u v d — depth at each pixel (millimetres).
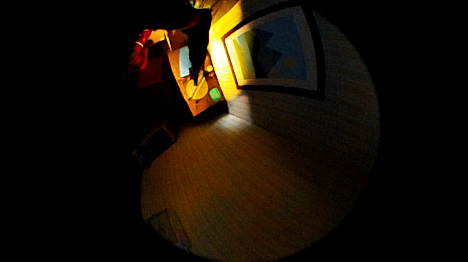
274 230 215
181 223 259
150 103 969
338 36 83
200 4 149
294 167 447
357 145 210
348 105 207
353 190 160
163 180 545
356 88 144
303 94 352
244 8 213
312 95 319
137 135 892
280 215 270
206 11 117
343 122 256
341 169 297
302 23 144
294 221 221
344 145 283
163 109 1164
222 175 530
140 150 629
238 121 987
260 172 490
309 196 290
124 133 665
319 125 379
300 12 105
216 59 702
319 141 418
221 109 1321
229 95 917
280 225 228
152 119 1064
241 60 508
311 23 117
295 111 463
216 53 645
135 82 640
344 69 152
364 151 170
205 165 622
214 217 314
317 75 252
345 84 181
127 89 556
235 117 1074
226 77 767
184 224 257
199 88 798
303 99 385
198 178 538
